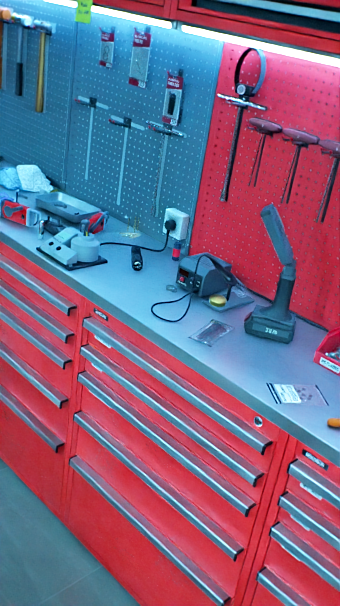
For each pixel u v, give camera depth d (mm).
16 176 2557
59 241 2010
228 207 2010
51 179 2661
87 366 1945
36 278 2045
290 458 1440
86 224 2161
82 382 1927
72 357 1994
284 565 1524
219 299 1840
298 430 1400
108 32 2230
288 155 1812
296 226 1843
